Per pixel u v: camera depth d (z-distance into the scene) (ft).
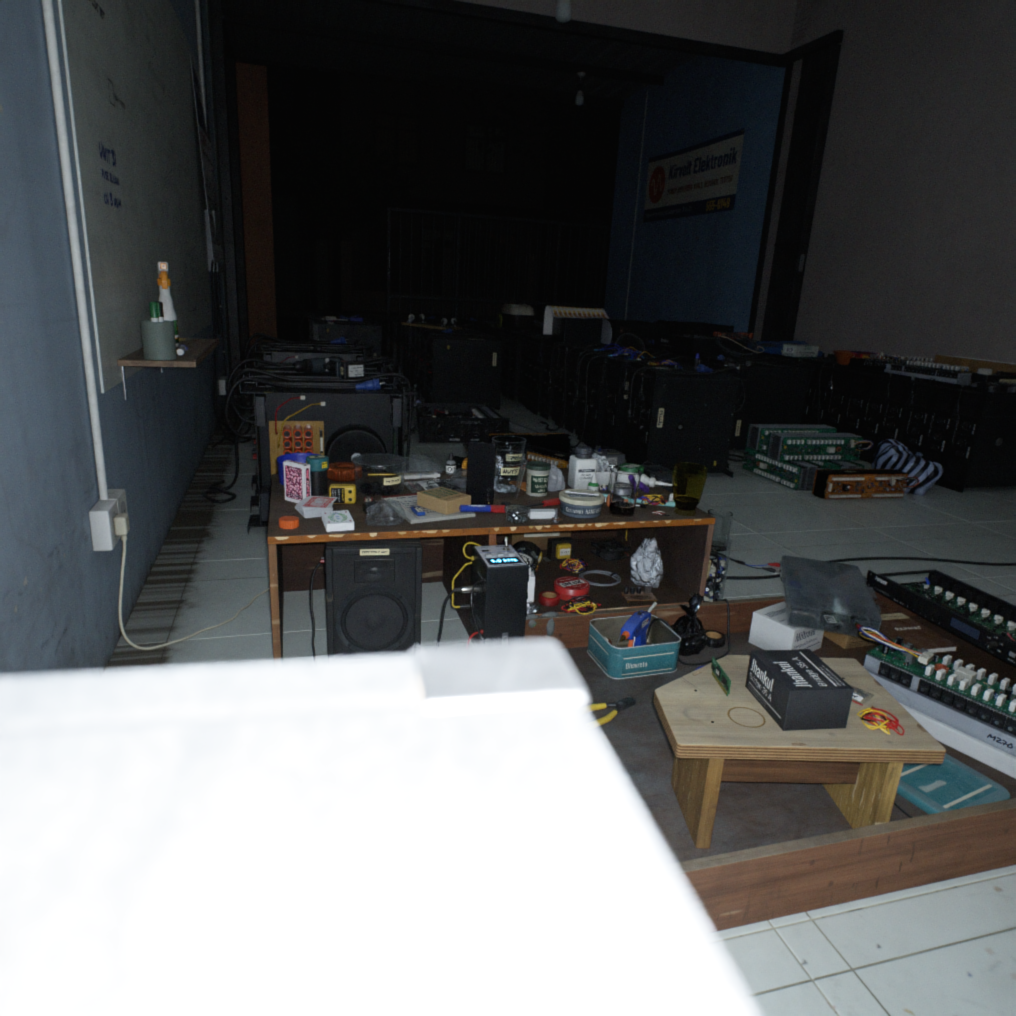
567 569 6.459
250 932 0.281
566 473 6.892
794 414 13.782
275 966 0.267
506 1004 0.258
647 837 0.342
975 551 8.831
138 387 6.699
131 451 6.318
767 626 5.733
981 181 13.493
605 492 6.314
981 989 3.127
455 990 0.262
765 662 3.750
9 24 3.806
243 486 9.867
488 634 4.984
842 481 10.772
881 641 4.966
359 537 4.990
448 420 13.090
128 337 6.243
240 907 0.291
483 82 25.893
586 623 5.624
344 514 5.176
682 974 0.273
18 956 0.266
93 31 5.423
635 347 14.789
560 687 0.458
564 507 5.594
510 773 0.380
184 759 0.377
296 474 5.491
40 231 4.175
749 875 3.277
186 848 0.319
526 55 23.423
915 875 3.617
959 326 14.037
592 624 5.583
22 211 3.901
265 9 20.439
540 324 21.167
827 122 17.154
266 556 7.474
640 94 26.199
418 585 5.346
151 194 7.550
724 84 21.214
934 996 3.084
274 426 8.179
